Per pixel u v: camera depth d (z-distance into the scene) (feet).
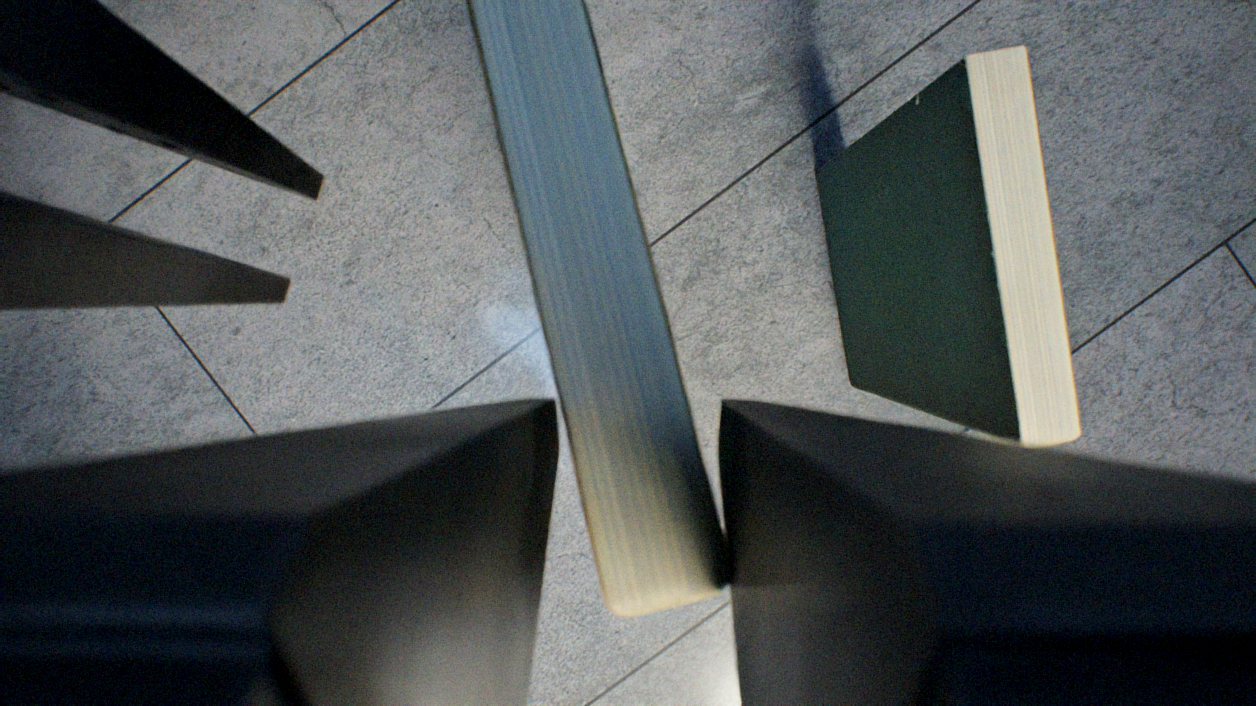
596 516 0.343
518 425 0.286
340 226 1.316
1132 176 1.315
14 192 1.311
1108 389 1.335
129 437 1.335
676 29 1.299
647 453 0.349
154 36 1.297
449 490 0.188
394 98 1.304
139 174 1.310
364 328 1.325
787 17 1.298
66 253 0.412
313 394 1.331
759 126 1.308
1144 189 1.316
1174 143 1.312
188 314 1.323
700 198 1.315
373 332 1.326
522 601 0.298
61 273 0.412
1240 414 1.338
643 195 1.314
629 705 1.364
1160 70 1.305
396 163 1.310
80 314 1.323
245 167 0.483
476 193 1.313
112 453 1.336
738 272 1.322
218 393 1.331
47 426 1.333
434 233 1.317
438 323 1.325
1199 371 1.334
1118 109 1.308
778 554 0.220
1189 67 1.305
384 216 1.315
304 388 1.331
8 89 0.432
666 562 0.340
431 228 1.316
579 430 0.351
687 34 1.299
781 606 0.214
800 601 0.188
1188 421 1.338
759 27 1.299
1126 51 1.303
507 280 1.322
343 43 1.299
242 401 1.332
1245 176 1.315
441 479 0.180
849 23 1.299
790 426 0.248
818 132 1.309
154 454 0.173
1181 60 1.304
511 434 0.272
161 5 1.294
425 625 0.168
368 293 1.322
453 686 0.193
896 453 0.181
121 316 1.323
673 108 1.306
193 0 1.294
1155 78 1.306
